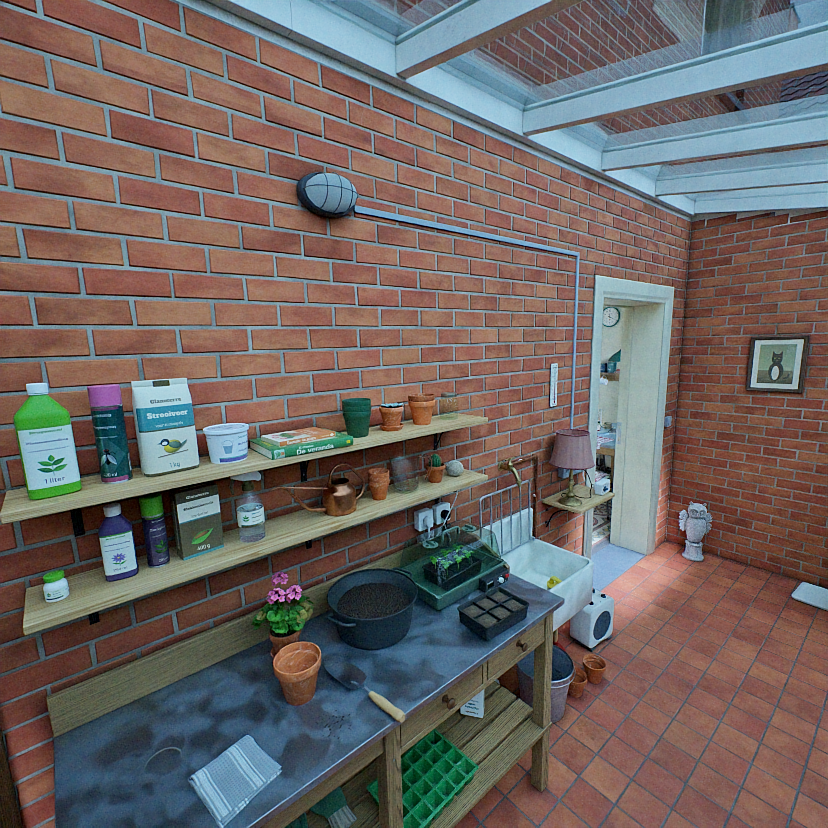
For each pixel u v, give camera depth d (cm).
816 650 248.5
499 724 172.4
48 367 103.1
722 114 355.0
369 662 132.4
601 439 451.8
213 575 134.0
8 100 93.7
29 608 96.9
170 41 111.0
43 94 97.1
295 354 142.5
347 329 154.1
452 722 174.0
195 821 89.2
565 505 239.6
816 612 282.3
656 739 196.6
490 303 201.1
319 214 141.4
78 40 99.8
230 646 136.3
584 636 253.7
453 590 158.3
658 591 310.7
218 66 118.6
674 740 195.8
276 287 135.9
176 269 117.8
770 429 319.9
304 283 142.0
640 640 261.1
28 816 110.8
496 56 184.2
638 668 239.0
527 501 239.5
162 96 111.2
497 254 200.1
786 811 165.4
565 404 253.1
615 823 163.0
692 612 285.9
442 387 187.4
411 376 175.6
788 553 321.5
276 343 138.0
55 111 98.7
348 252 150.7
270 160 130.3
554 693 201.4
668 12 276.5
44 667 109.3
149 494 113.7
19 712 107.1
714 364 341.6
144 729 111.3
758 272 313.5
